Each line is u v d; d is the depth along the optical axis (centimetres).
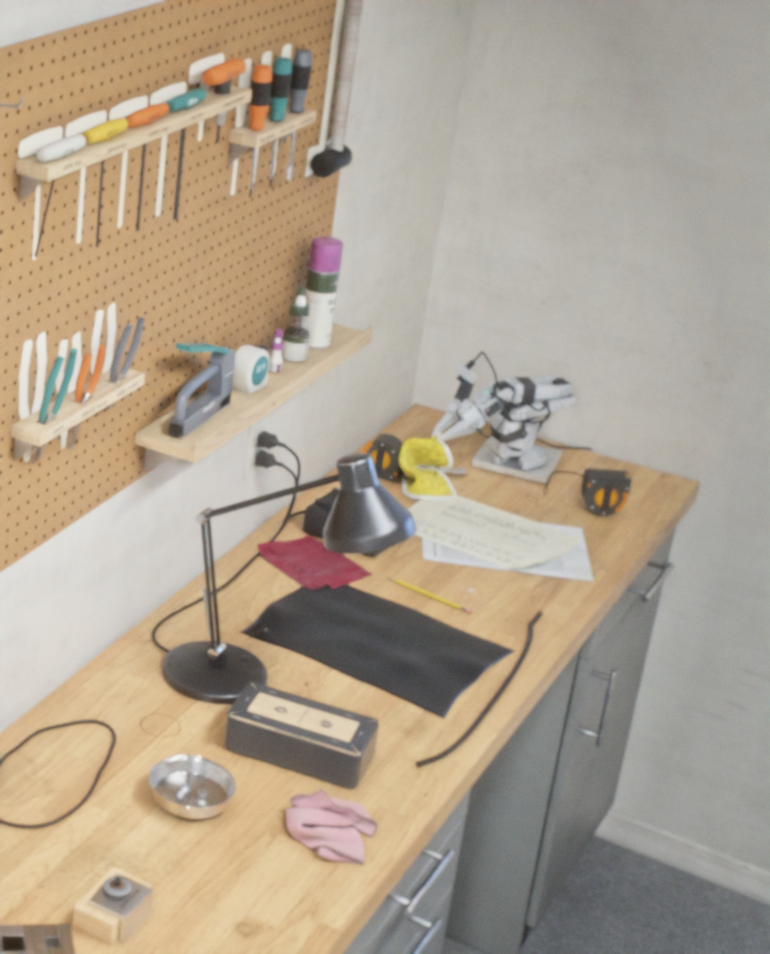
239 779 261.5
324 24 294.9
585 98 351.4
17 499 252.8
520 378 355.1
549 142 358.2
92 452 268.2
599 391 369.3
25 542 258.3
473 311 379.2
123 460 277.7
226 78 261.2
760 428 353.4
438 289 382.0
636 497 353.5
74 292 249.9
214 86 268.2
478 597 314.1
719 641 372.7
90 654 292.4
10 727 270.8
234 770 263.5
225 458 316.7
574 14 347.4
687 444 362.7
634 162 350.2
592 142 353.5
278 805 256.3
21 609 267.8
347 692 284.1
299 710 267.2
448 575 320.8
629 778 394.9
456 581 318.9
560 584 319.8
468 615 308.2
